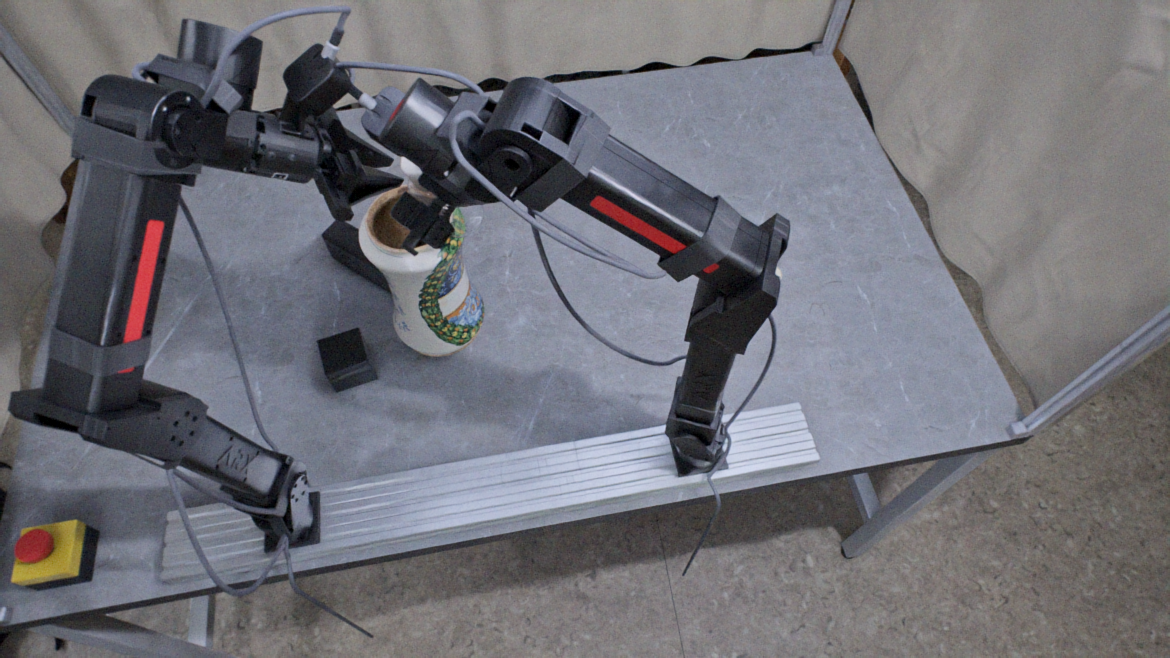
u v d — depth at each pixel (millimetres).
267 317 1168
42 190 1236
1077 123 936
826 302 1185
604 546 1739
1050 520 1773
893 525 1486
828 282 1205
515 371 1120
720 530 1759
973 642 1634
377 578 1700
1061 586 1695
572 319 1168
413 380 1112
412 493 992
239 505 755
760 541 1746
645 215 593
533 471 1008
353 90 652
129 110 536
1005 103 1042
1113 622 1656
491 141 564
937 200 1249
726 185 1311
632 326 1161
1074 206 956
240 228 1259
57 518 1004
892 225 1266
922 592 1688
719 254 609
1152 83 826
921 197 2287
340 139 732
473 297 1102
